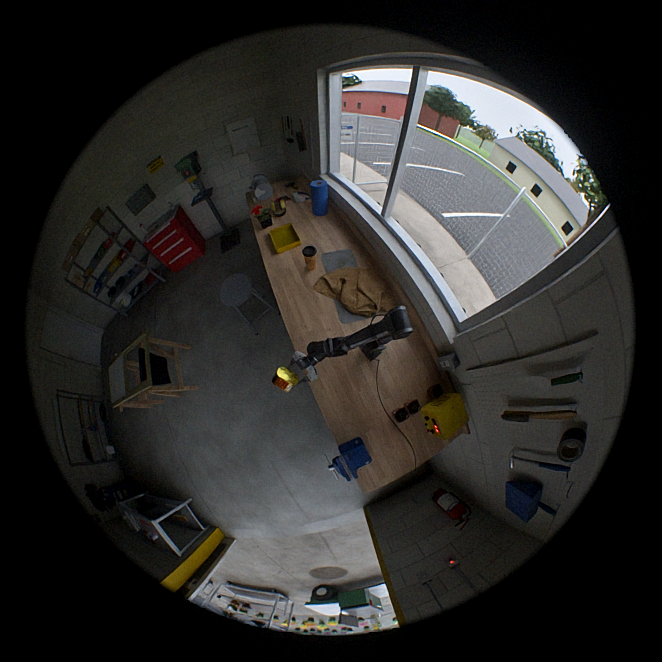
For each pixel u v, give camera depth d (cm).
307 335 91.7
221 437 148.5
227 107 59.5
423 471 135.1
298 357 71.6
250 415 158.4
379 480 67.2
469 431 67.3
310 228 116.4
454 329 70.1
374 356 82.0
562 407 14.5
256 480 134.1
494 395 47.2
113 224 83.3
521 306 30.4
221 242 227.1
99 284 106.4
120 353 99.7
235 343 182.2
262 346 181.2
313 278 102.3
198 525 81.0
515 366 35.7
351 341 62.0
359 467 69.1
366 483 66.9
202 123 63.6
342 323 93.5
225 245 224.1
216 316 192.6
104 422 109.8
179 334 185.6
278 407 161.9
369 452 72.8
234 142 109.3
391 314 50.0
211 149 107.0
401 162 52.0
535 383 25.1
